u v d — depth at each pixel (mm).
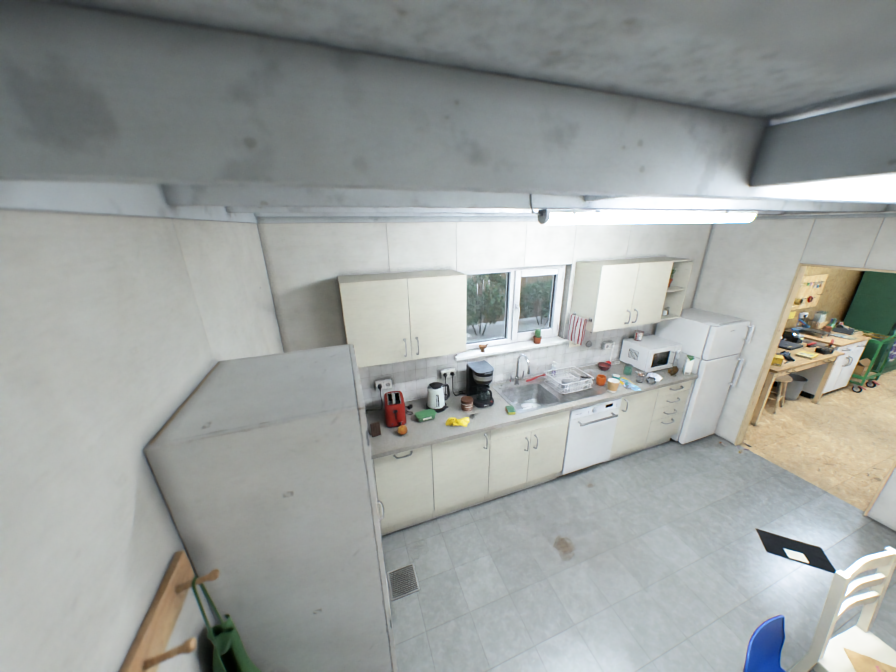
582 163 697
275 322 2180
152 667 604
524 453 2751
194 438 722
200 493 759
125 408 653
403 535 2560
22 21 378
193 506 763
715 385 3359
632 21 435
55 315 522
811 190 1010
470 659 1822
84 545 518
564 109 645
